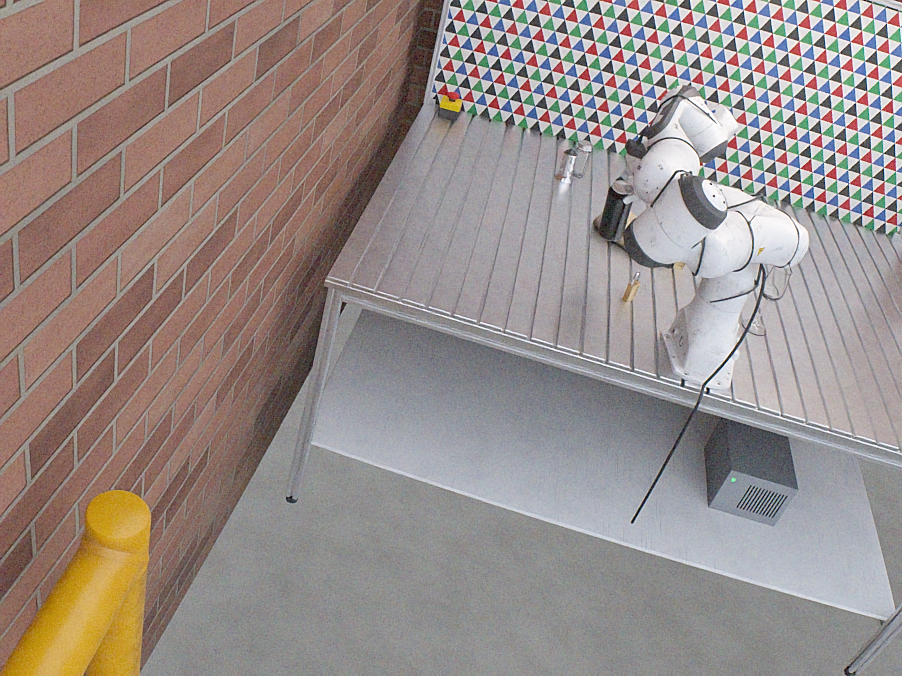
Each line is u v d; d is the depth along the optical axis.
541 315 1.907
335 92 2.017
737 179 2.617
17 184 0.821
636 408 2.492
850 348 1.886
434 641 2.017
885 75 2.267
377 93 2.567
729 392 1.711
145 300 1.237
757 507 2.081
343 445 2.281
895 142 2.336
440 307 1.901
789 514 2.127
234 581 2.139
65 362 1.040
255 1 1.307
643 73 2.599
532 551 2.280
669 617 2.090
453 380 2.550
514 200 2.380
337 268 2.000
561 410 2.464
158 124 1.099
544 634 2.042
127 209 1.085
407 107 3.238
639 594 2.157
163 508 1.654
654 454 2.320
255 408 2.204
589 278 2.061
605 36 2.598
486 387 2.532
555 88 2.744
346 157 2.381
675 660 1.971
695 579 2.202
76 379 1.086
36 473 1.049
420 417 2.399
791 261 1.586
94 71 0.899
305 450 2.265
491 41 2.760
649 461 2.295
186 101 1.165
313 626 2.038
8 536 1.020
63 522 1.179
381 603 2.110
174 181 1.210
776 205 2.571
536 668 1.954
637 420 2.444
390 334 2.721
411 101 3.220
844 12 2.245
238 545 2.241
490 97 2.850
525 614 2.096
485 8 2.717
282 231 1.911
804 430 1.653
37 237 0.888
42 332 0.960
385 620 2.065
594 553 2.280
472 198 2.364
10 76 0.756
